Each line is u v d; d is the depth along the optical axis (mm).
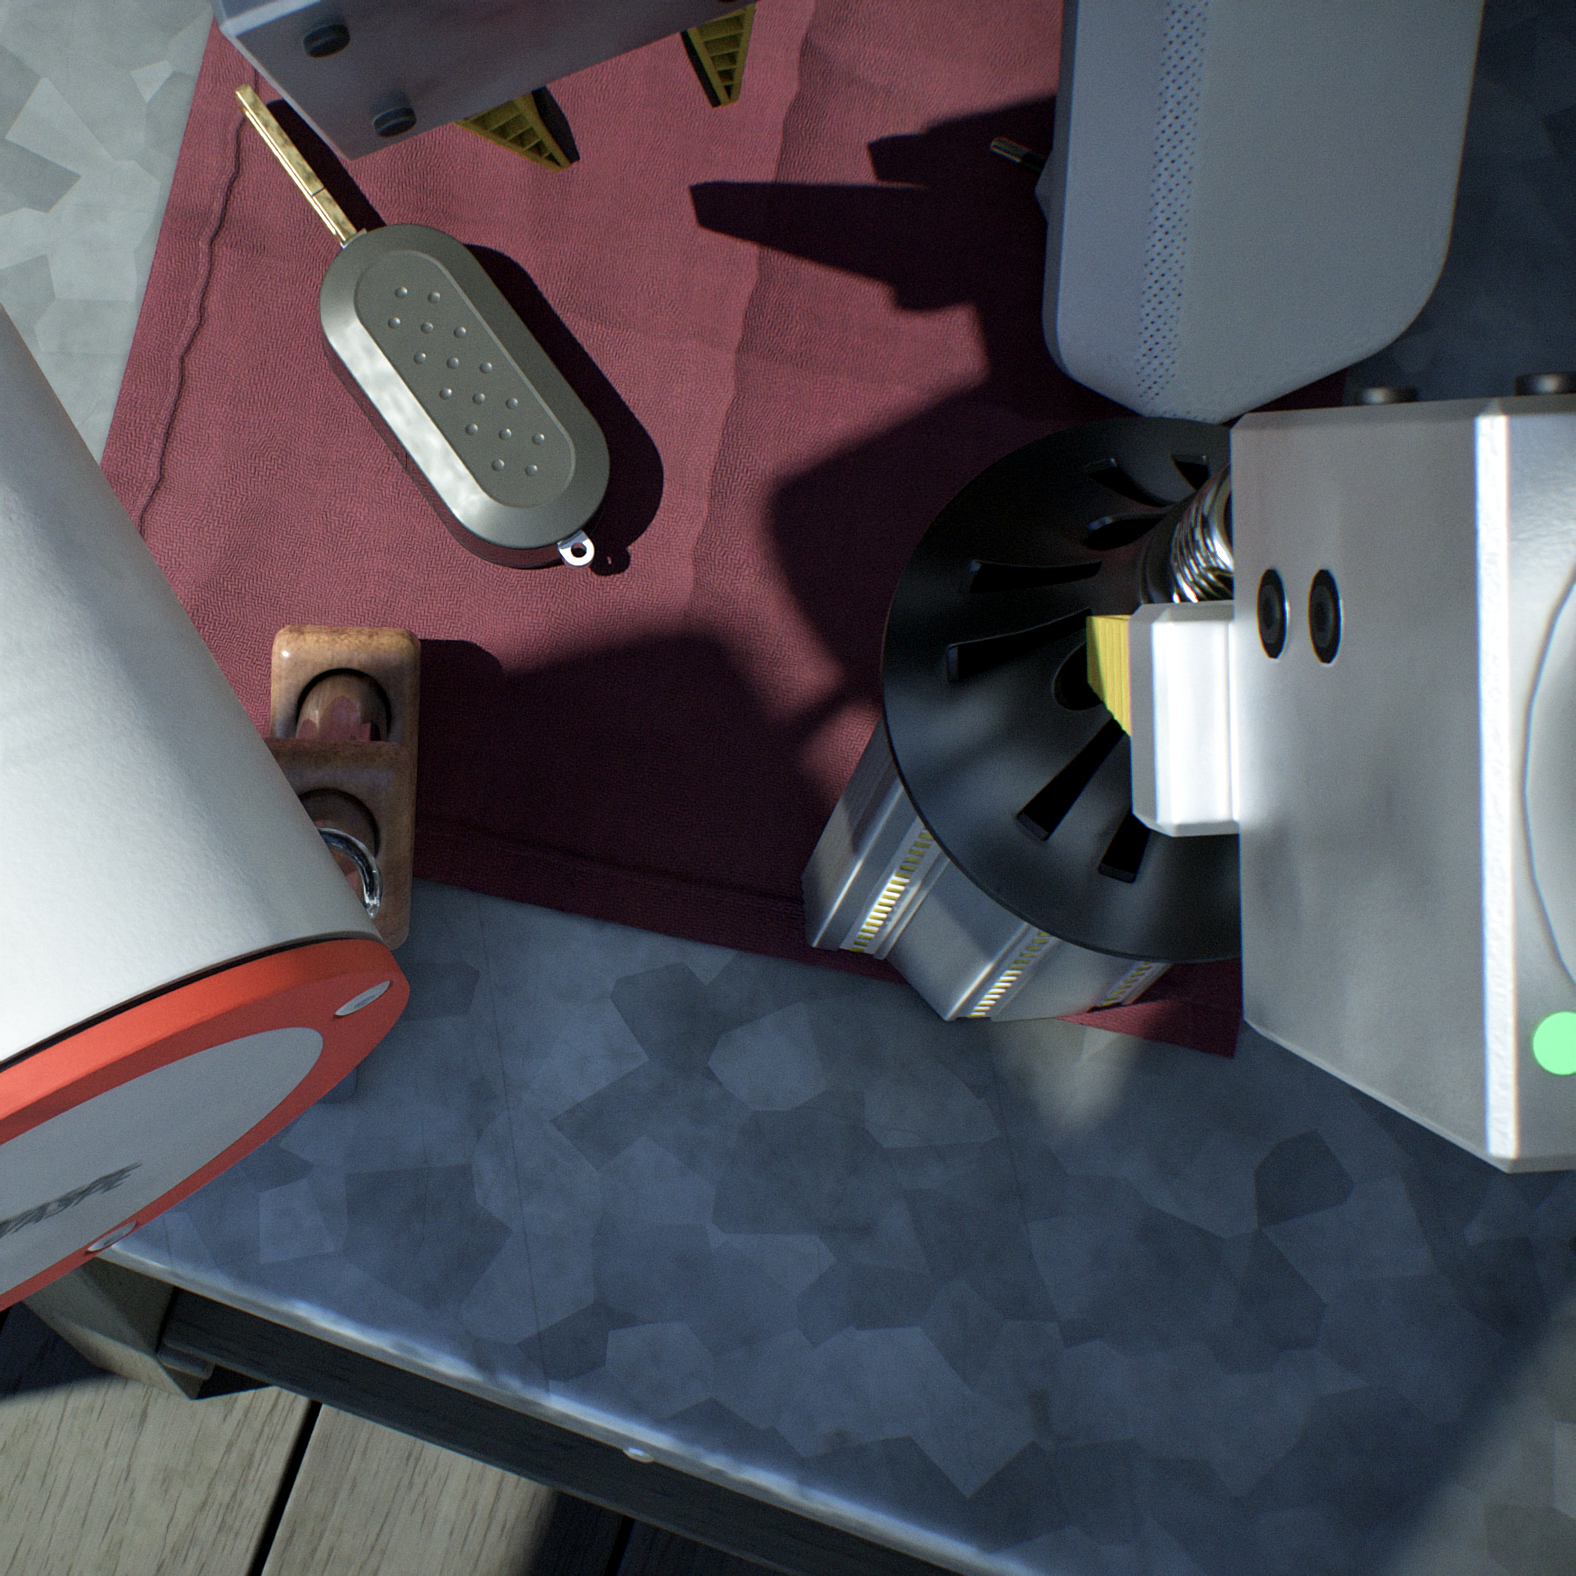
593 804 590
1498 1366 563
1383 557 266
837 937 572
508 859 588
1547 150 625
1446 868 255
